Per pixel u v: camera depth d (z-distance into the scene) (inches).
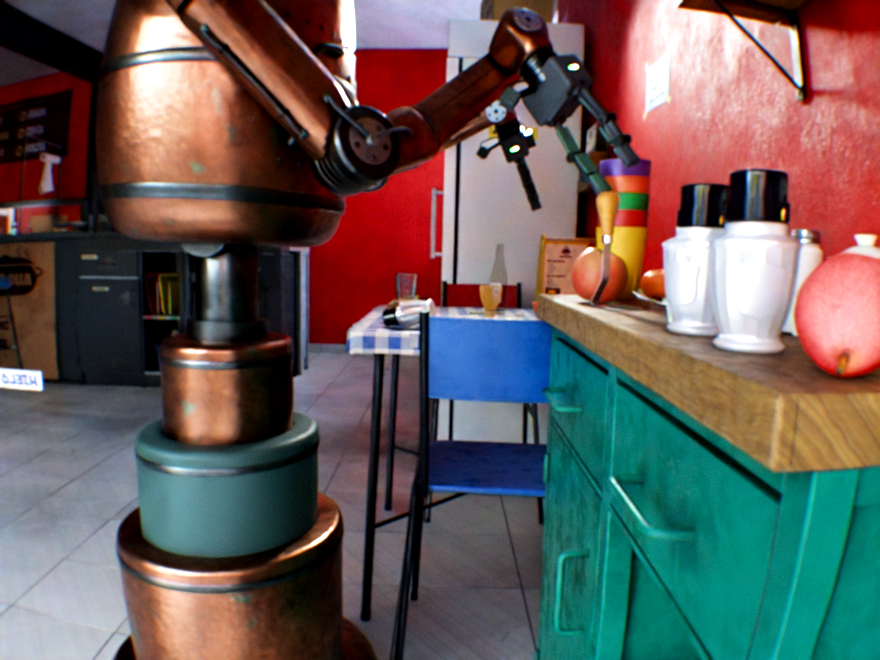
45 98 227.04
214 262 38.54
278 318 162.49
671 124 64.75
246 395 37.90
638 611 29.17
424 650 57.97
